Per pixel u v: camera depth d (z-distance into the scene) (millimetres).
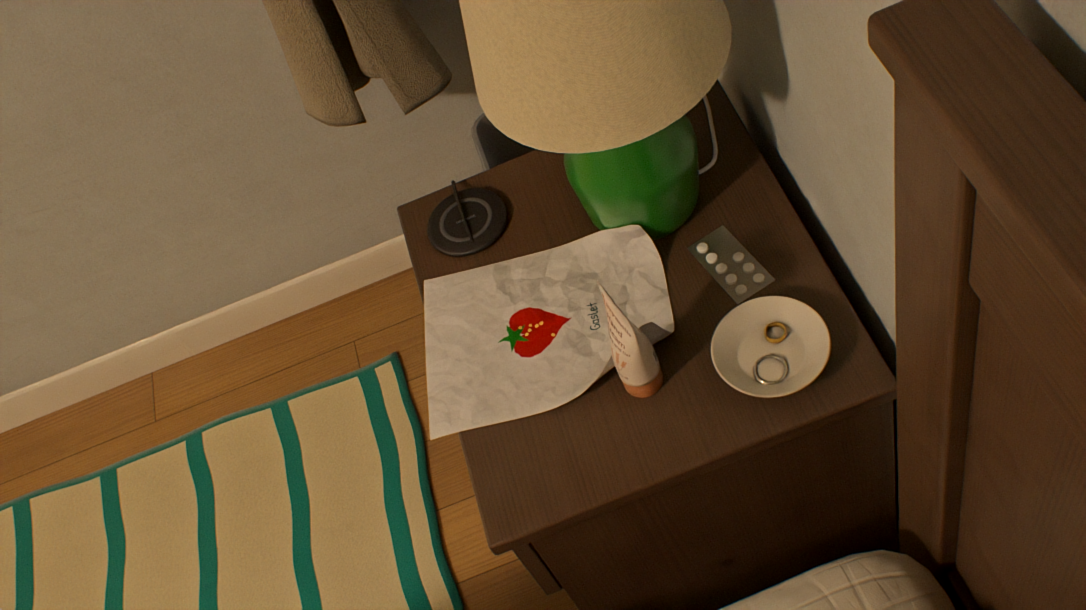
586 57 869
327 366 1934
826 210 1077
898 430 846
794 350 1018
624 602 1213
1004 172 455
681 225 1140
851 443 1068
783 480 1089
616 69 879
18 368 1941
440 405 1097
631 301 1104
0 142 1582
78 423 2011
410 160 1821
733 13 1138
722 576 1236
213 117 1648
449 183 1886
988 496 732
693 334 1065
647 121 919
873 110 813
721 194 1152
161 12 1495
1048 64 480
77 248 1769
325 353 1952
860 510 1201
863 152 880
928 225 581
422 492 1734
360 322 1971
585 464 1018
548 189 1220
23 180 1642
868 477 1140
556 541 1051
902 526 988
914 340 698
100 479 1917
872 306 1051
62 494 1920
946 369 656
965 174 480
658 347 1068
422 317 1940
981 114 474
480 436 1065
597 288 1124
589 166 1063
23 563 1865
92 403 2029
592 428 1037
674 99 918
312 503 1780
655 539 1111
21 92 1531
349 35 1403
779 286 1070
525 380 1085
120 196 1713
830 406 986
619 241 1129
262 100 1648
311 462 1825
